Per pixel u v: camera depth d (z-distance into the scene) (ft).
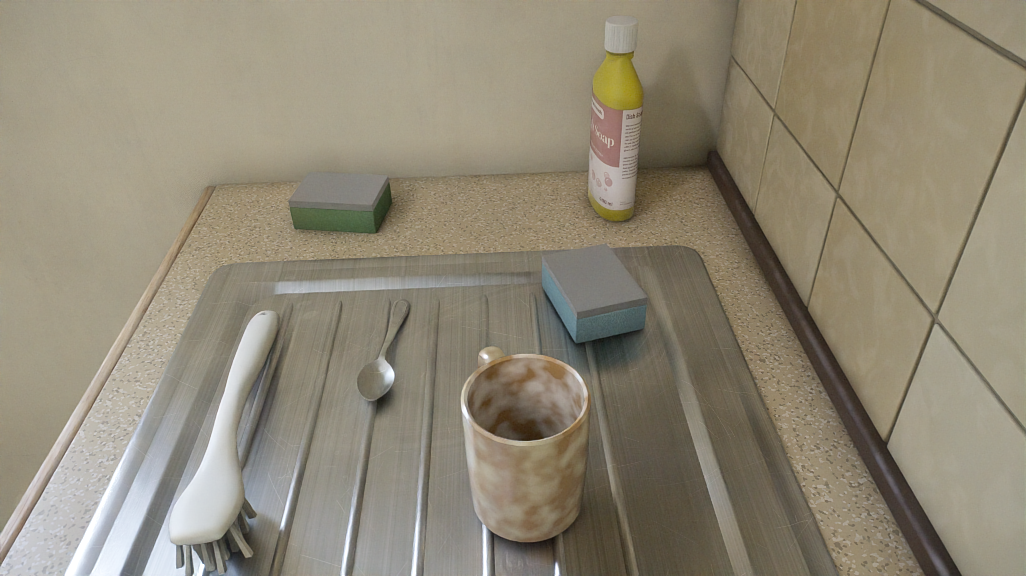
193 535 1.494
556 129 2.868
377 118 2.812
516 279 2.407
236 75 2.697
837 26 1.888
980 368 1.386
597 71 2.509
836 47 1.896
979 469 1.404
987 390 1.372
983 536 1.403
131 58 2.649
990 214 1.341
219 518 1.526
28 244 3.067
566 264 2.269
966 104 1.396
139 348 2.168
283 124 2.811
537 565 1.600
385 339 2.130
